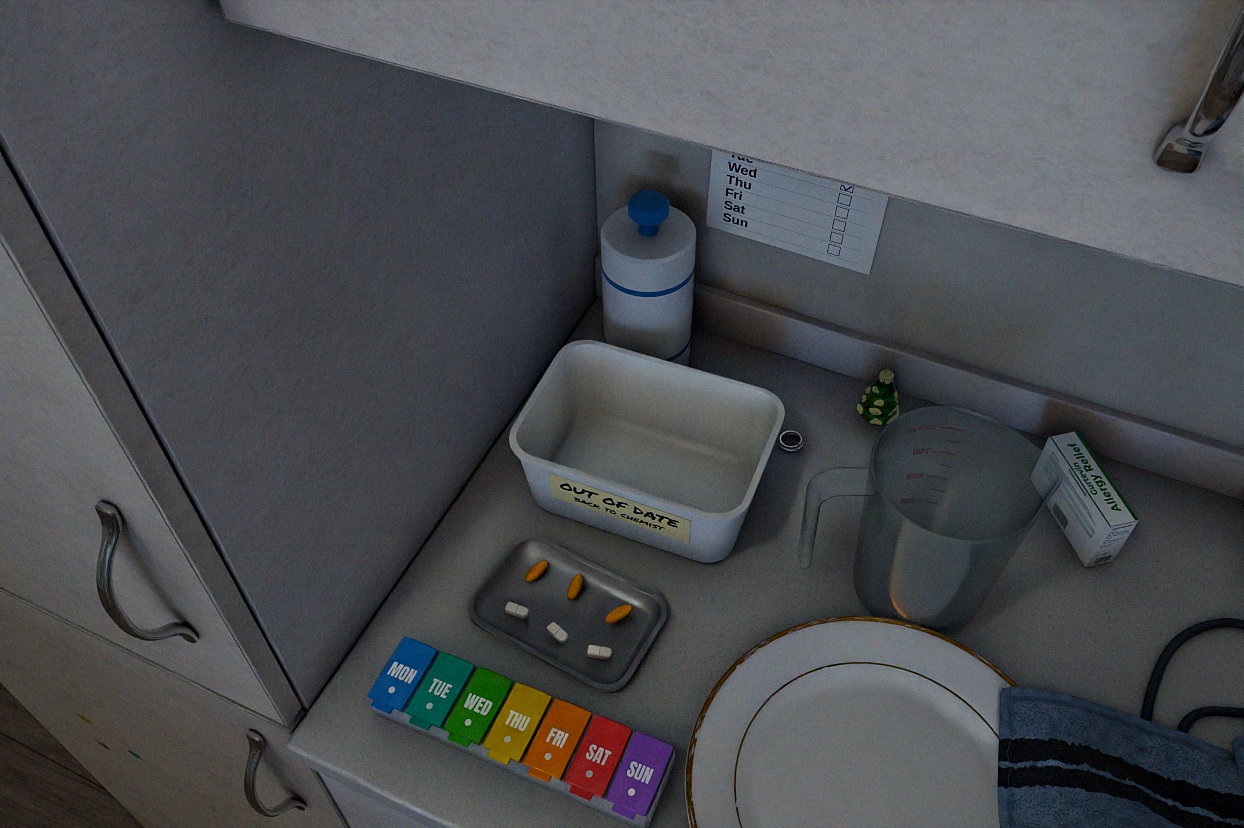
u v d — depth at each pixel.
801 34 0.374
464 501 0.919
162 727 0.982
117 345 0.505
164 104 0.484
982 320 0.906
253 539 0.661
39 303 0.460
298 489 0.690
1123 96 0.341
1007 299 0.879
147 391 0.533
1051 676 0.807
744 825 0.726
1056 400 0.920
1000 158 0.374
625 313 0.927
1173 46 0.323
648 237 0.896
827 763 0.759
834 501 0.915
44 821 1.637
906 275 0.907
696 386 0.904
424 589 0.863
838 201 0.881
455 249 0.781
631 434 0.963
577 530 0.898
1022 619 0.839
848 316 0.968
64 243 0.458
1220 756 0.757
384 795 0.756
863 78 0.375
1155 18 0.320
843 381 1.004
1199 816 0.729
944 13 0.347
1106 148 0.355
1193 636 0.824
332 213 0.628
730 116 0.411
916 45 0.358
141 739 1.069
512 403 0.975
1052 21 0.334
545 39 0.423
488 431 0.945
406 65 0.465
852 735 0.772
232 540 0.641
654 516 0.838
